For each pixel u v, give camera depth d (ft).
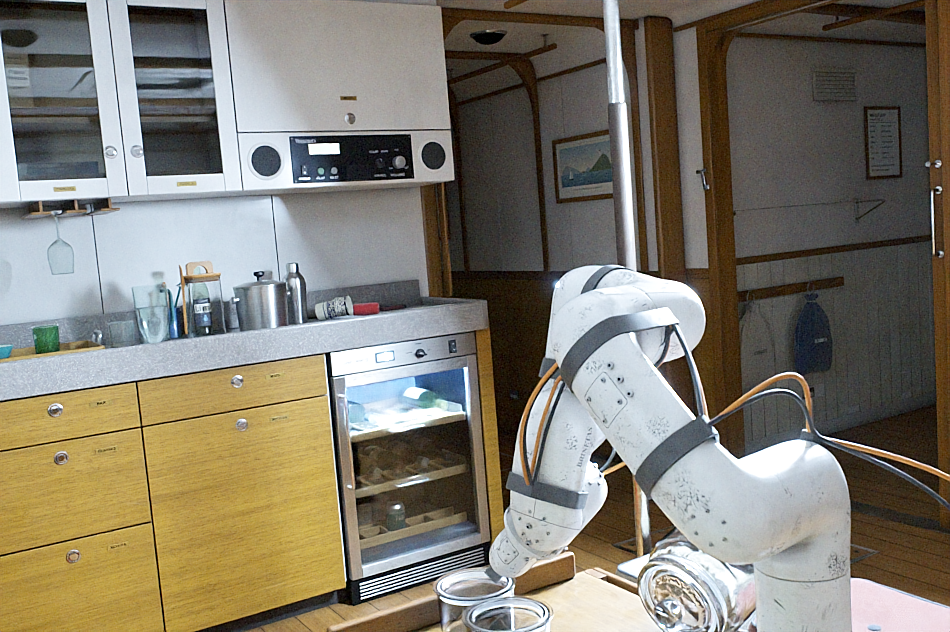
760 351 14.190
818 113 15.192
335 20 10.104
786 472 2.451
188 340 8.853
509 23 12.985
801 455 2.545
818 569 2.540
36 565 8.287
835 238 15.555
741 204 14.337
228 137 9.543
